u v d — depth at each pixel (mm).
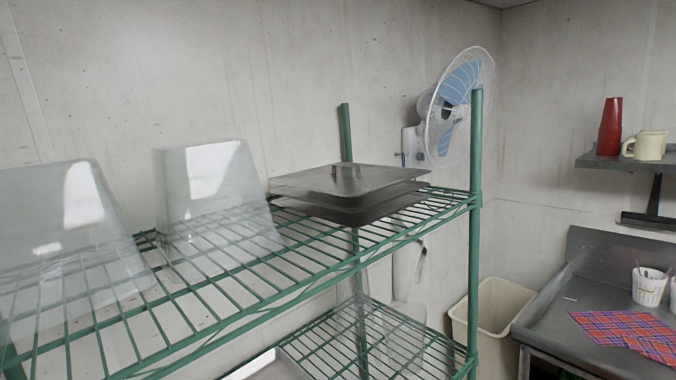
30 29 564
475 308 822
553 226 1751
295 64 923
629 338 1227
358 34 1065
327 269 462
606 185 1537
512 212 1899
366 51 1098
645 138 1213
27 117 575
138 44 670
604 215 1570
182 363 339
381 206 709
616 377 1052
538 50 1618
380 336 1369
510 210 1905
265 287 955
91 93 631
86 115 630
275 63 881
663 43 1296
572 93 1555
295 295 1034
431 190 810
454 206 678
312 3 933
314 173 836
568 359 1152
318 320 1116
